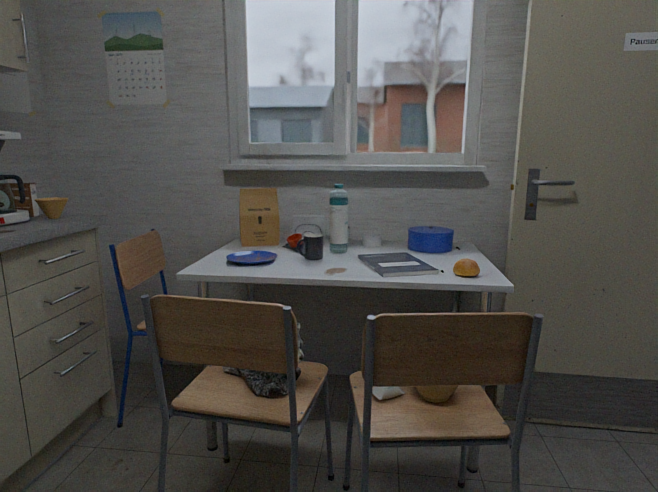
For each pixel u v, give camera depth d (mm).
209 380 1417
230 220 2286
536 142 1720
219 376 1443
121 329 2494
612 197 1719
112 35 2161
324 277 1535
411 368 1062
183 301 1137
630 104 1644
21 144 2130
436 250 1904
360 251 1943
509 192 2093
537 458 1737
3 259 1375
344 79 2084
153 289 2419
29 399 1493
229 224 2291
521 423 1094
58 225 1550
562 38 1634
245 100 2159
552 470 1671
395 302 2271
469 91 2058
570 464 1703
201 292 1636
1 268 1368
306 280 1525
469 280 1503
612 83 1639
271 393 1304
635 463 1710
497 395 1955
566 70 1654
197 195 2279
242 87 2148
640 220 1720
